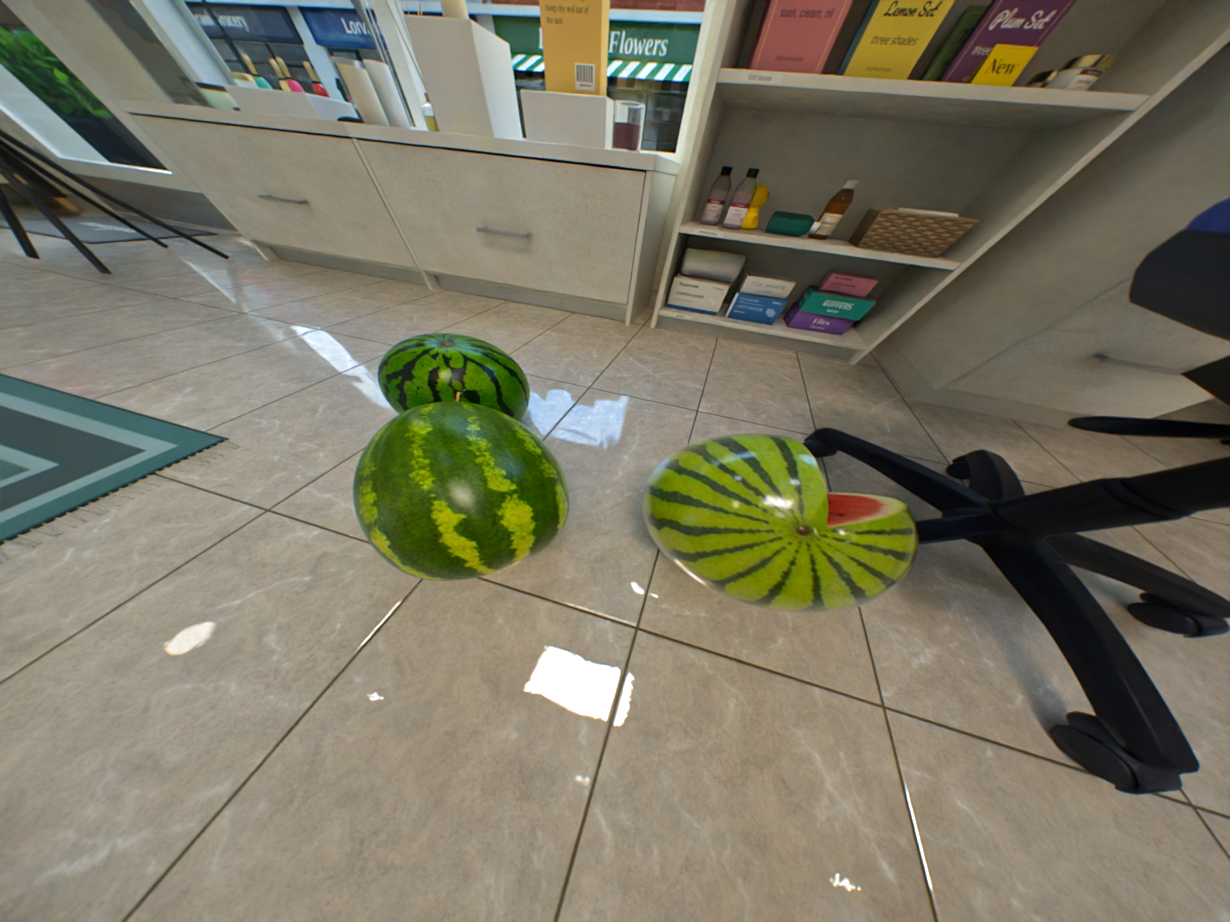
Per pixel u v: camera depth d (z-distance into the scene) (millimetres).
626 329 1021
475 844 225
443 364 381
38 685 267
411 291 1118
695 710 293
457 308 1030
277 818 226
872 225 688
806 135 709
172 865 208
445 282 1141
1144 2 489
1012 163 654
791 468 205
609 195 722
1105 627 295
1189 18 443
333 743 257
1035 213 672
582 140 719
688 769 263
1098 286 506
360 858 216
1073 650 299
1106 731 272
